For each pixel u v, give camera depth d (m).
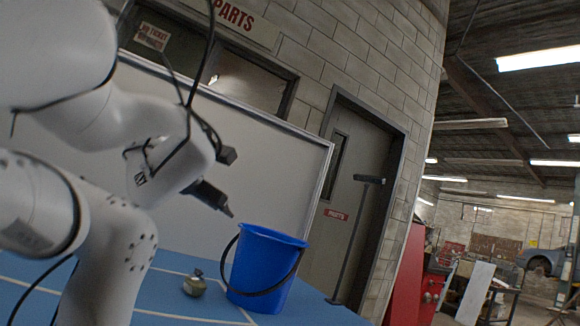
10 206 0.178
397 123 2.873
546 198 9.585
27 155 0.240
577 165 5.737
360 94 2.590
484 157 10.609
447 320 3.942
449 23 4.704
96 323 0.281
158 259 1.138
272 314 0.966
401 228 2.946
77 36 0.168
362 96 2.604
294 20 2.206
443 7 3.426
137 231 0.313
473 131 8.693
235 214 1.508
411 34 3.017
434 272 3.482
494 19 4.178
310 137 1.707
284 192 1.656
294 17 2.205
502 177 12.188
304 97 2.267
